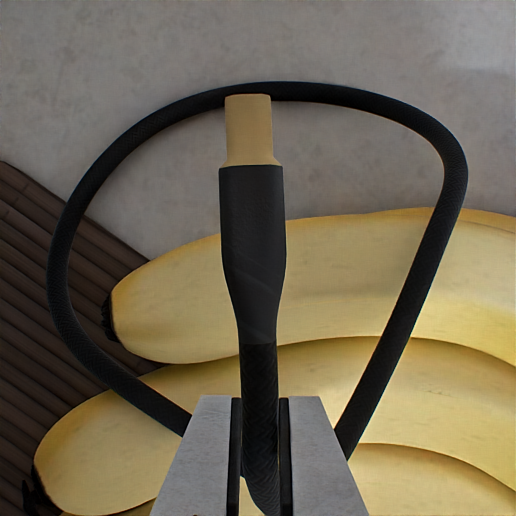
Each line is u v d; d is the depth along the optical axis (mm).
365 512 167
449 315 289
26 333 356
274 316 185
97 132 361
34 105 361
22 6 361
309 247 286
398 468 320
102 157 353
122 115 361
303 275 284
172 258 291
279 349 305
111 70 361
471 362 305
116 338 302
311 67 362
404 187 362
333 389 298
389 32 363
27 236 356
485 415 299
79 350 303
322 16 363
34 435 355
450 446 306
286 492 175
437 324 293
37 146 361
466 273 285
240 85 356
